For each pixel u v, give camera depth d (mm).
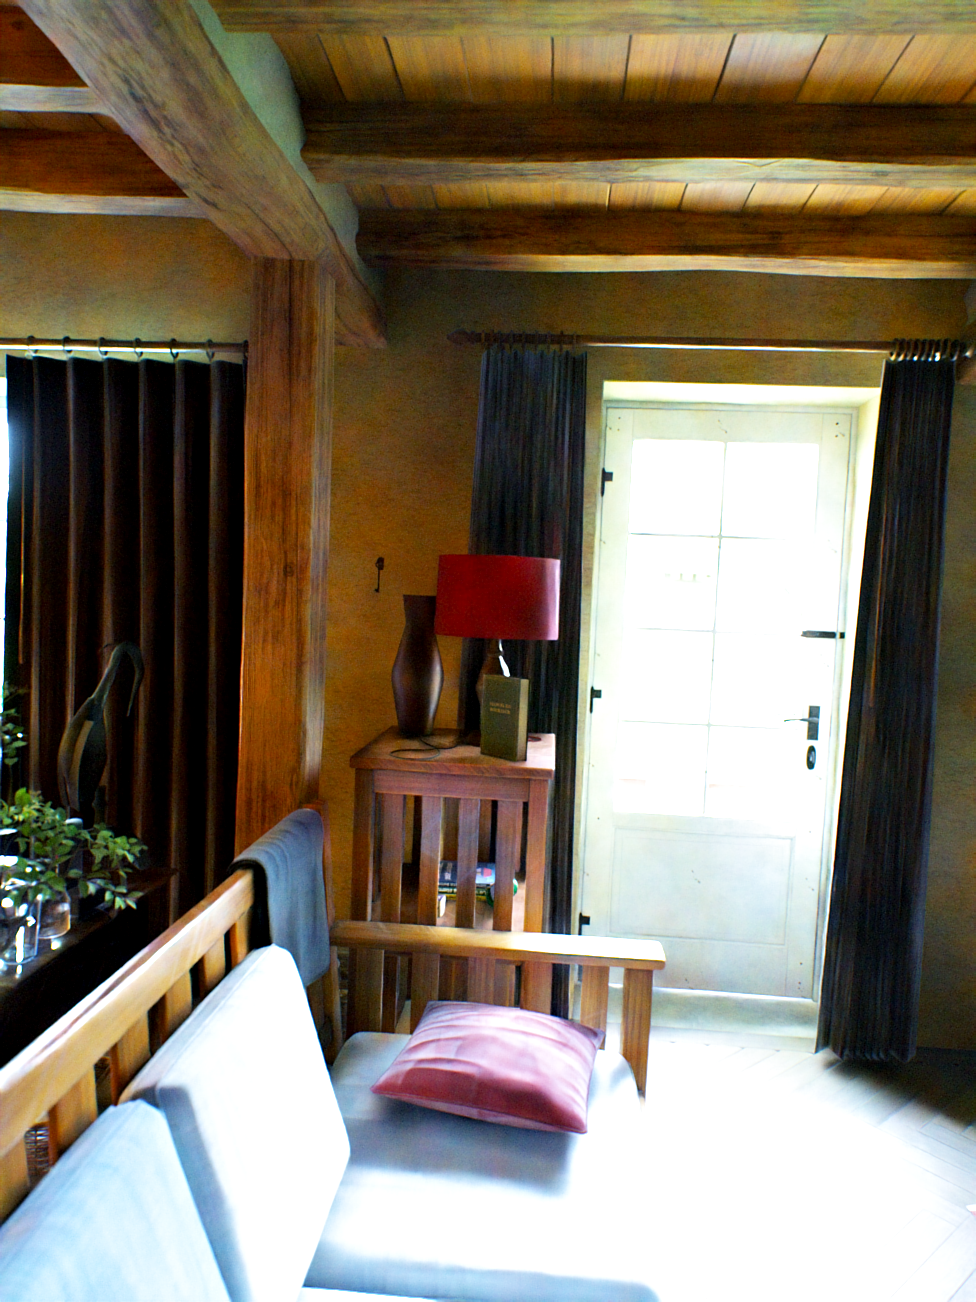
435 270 2871
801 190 2257
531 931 2165
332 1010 2059
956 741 2831
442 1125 1644
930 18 1405
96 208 2463
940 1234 2016
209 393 2802
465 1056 1670
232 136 1534
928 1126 2442
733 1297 1805
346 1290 1300
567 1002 2816
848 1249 1956
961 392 2768
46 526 2831
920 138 1847
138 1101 1025
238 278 2921
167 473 2827
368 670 2965
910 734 2671
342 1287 1303
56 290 2971
